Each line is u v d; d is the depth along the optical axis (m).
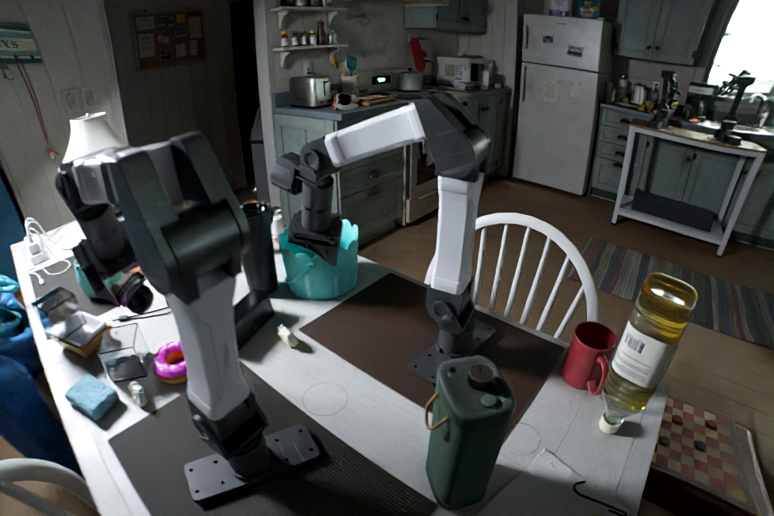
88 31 1.496
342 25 2.649
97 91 1.626
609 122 3.218
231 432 0.480
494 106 3.541
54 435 0.734
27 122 1.438
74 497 1.124
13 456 1.246
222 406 0.445
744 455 0.863
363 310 0.886
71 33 1.450
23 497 0.467
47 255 1.139
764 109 2.729
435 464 0.483
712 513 0.781
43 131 1.473
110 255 0.548
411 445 0.586
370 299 0.922
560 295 2.222
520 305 2.153
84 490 0.586
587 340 0.697
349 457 0.566
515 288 1.011
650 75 3.224
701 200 2.893
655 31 2.814
